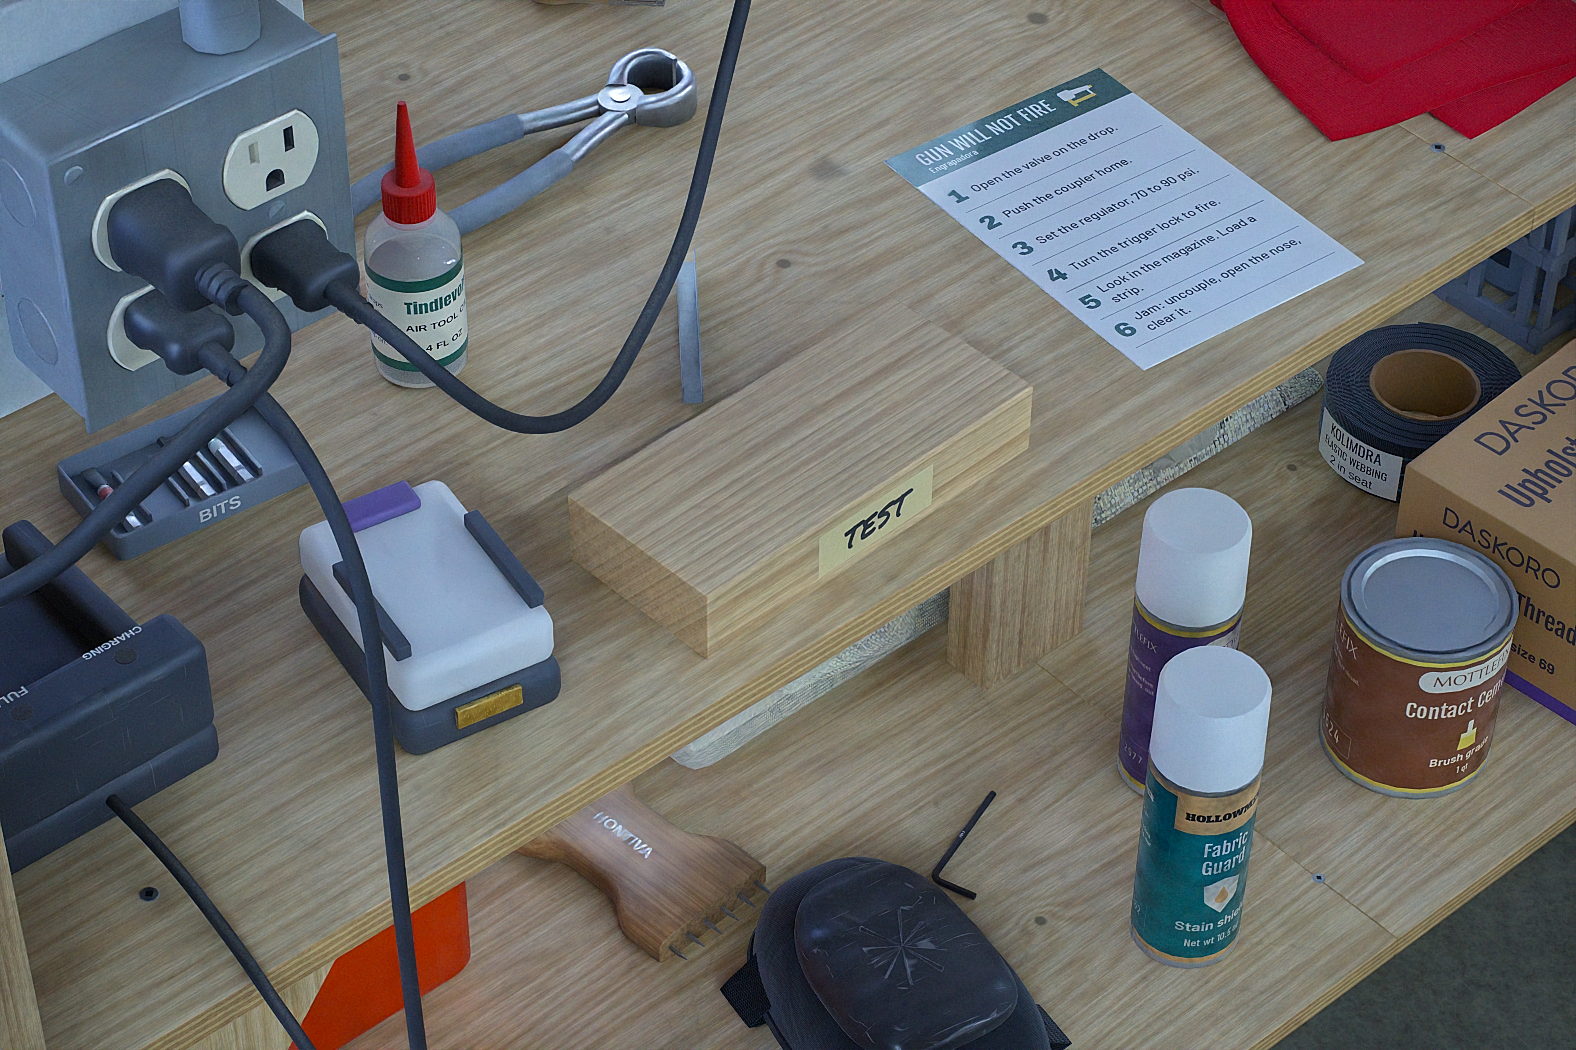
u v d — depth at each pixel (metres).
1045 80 1.828
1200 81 1.828
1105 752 2.230
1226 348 1.667
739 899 2.127
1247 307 1.688
